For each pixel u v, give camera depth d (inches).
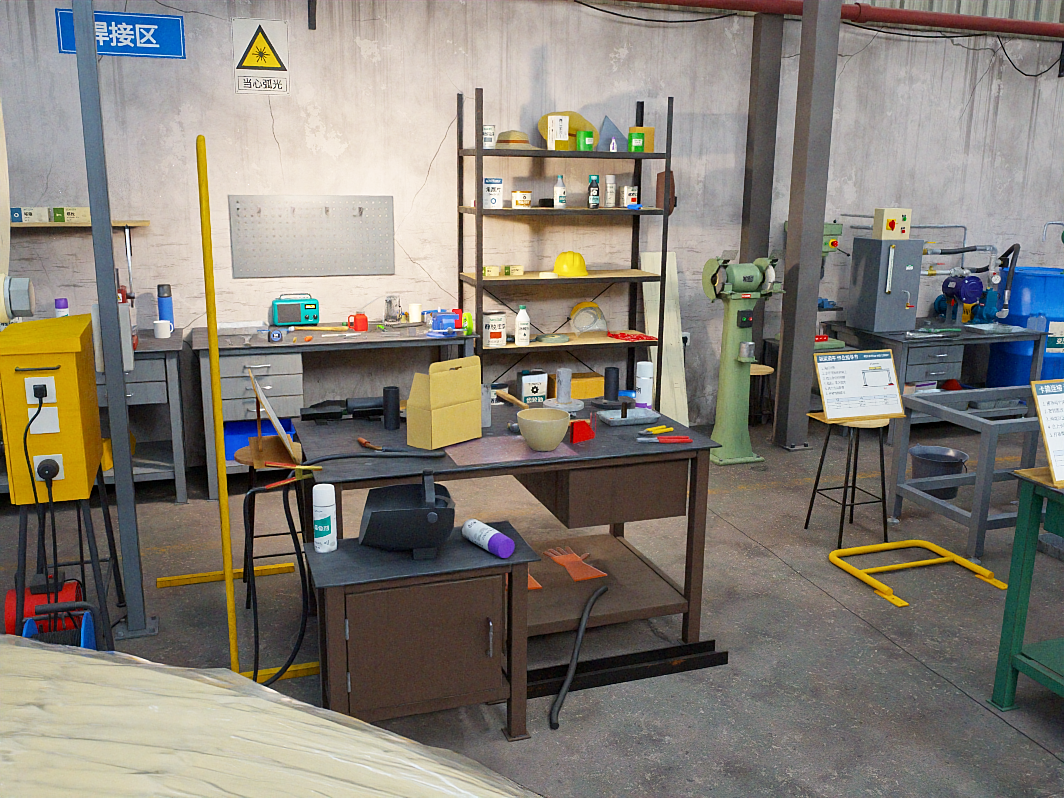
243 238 212.56
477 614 110.77
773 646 140.07
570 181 235.98
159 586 156.36
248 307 217.00
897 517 194.18
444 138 223.37
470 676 112.27
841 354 177.29
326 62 211.06
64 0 191.89
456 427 129.62
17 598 126.31
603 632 143.63
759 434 255.24
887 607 153.32
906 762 112.56
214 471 196.59
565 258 226.46
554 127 214.48
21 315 19.64
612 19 230.51
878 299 249.32
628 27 232.27
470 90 222.93
